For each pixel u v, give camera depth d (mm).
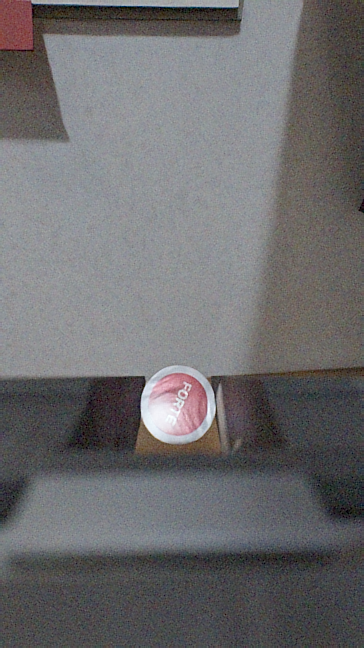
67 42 151
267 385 55
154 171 198
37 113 170
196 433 119
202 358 355
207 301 288
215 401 126
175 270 258
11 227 218
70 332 304
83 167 193
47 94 165
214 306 294
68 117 173
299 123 185
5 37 134
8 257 235
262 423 58
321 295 295
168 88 167
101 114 173
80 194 205
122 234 229
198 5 141
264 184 210
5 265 240
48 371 348
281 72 166
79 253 238
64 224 219
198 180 205
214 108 175
